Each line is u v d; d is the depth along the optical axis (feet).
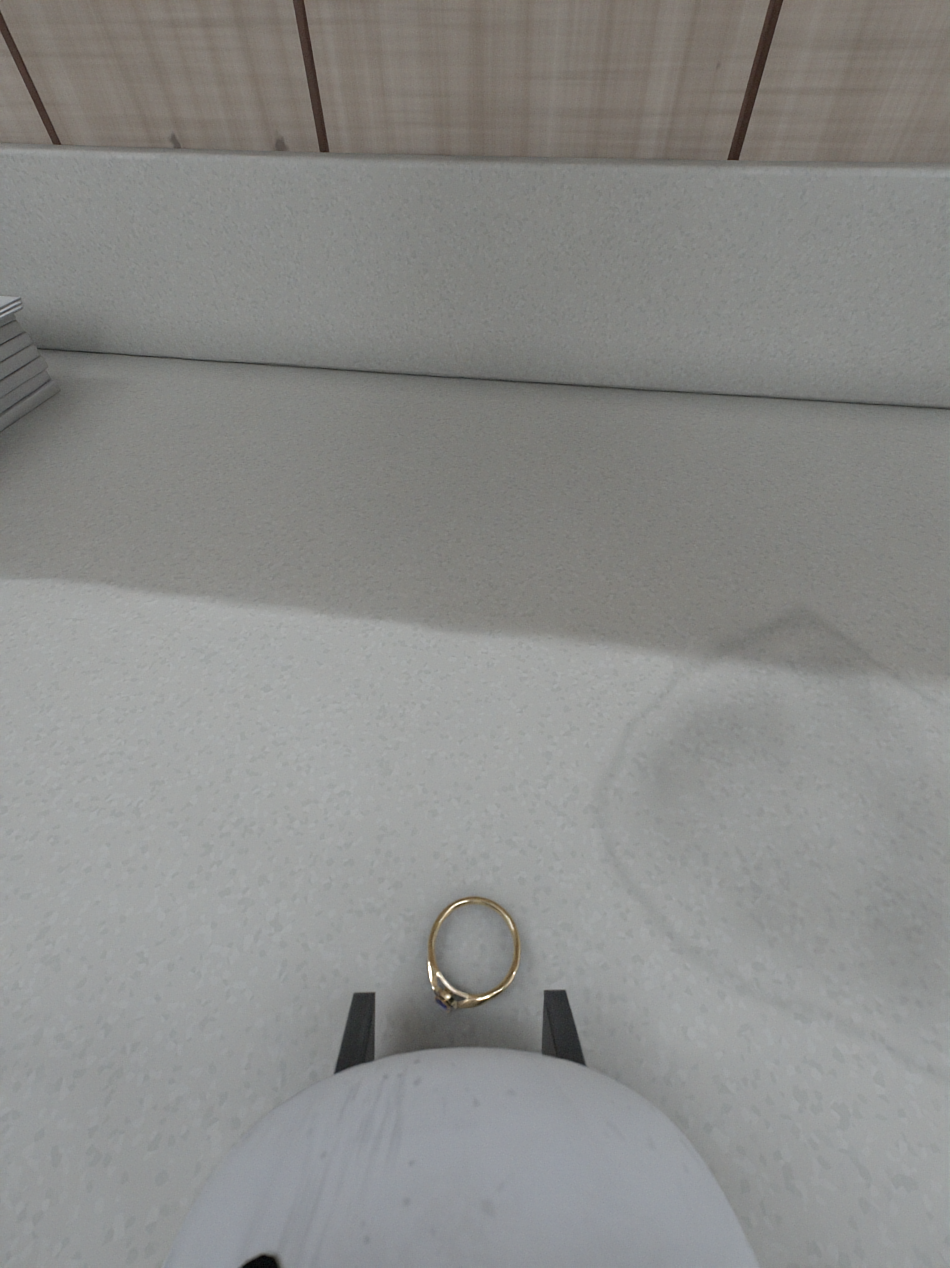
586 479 0.825
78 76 0.867
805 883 0.436
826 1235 0.311
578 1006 0.382
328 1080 0.238
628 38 0.742
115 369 1.095
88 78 0.867
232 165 0.858
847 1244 0.309
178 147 0.915
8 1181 0.327
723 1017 0.378
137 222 0.942
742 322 0.909
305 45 0.801
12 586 0.672
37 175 0.913
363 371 1.086
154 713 0.547
